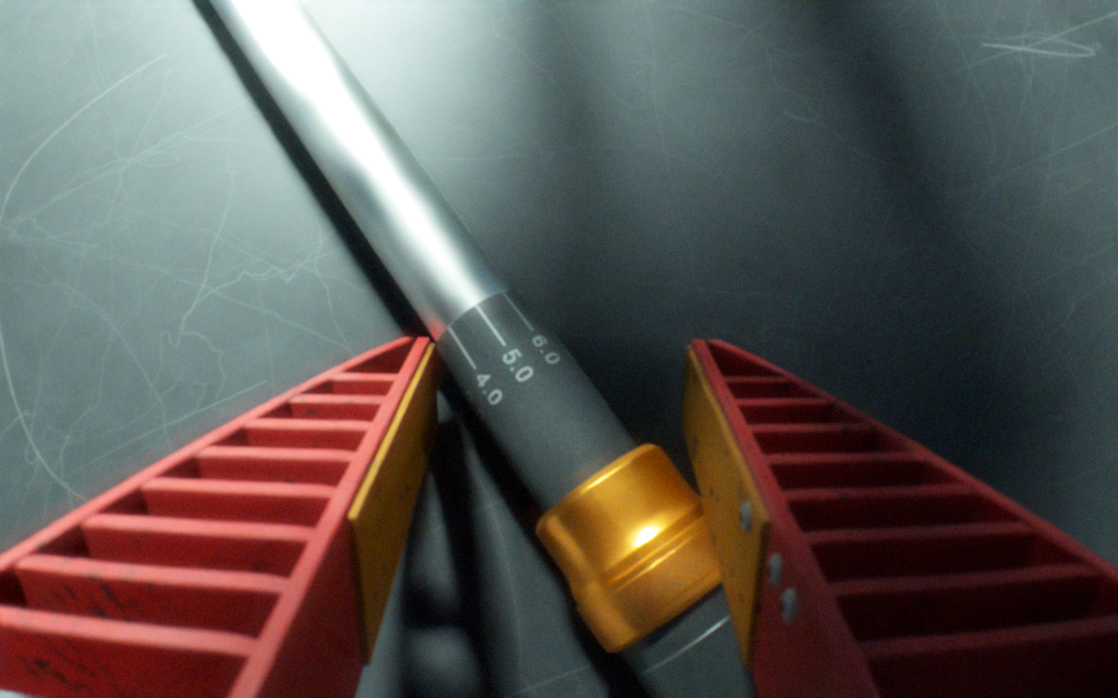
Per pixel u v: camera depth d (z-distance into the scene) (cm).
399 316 18.2
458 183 18.8
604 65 19.3
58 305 18.6
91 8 20.3
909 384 17.5
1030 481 16.9
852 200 18.4
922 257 18.0
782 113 18.9
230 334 18.2
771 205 18.4
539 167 18.8
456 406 17.7
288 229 18.7
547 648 16.6
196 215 18.9
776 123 18.8
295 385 17.9
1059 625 7.4
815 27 19.3
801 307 17.9
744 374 15.8
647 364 17.8
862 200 18.4
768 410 13.5
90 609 8.6
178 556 9.6
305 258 18.5
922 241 18.1
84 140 19.5
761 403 13.5
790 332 17.8
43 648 7.6
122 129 19.5
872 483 11.5
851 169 18.5
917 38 19.2
